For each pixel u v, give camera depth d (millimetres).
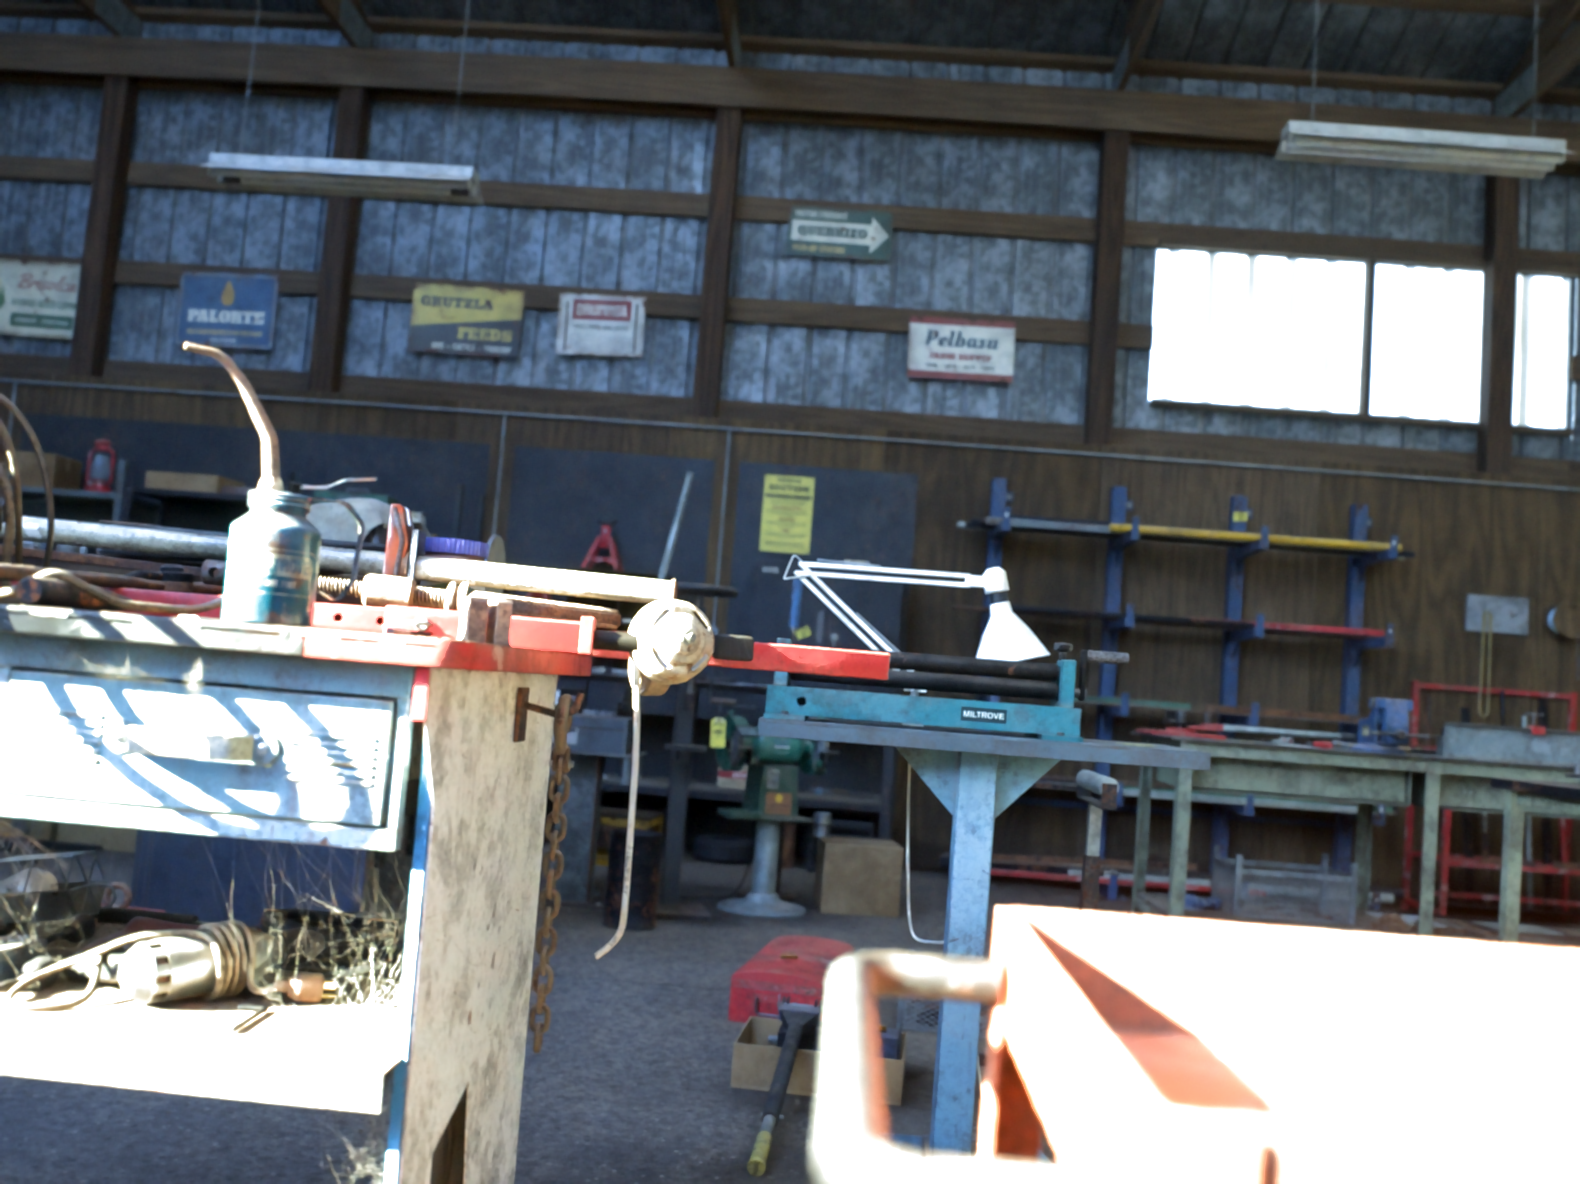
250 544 1331
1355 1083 715
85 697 1366
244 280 8043
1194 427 7814
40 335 8066
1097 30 7736
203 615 1607
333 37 8176
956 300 7918
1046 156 7961
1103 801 3243
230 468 7807
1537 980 789
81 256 8139
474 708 1496
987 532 7623
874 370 7906
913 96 7793
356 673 1362
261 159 6212
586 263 8015
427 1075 1414
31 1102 2710
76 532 1821
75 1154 2460
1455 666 7475
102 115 8008
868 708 2691
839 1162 443
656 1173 2620
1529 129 7650
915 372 7855
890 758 7102
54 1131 2564
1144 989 797
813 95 7815
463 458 7760
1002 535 7293
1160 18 7613
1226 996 795
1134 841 7471
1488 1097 704
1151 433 7782
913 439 7676
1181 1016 795
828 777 7555
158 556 1889
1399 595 7514
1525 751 5105
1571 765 5057
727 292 7883
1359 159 6202
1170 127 7726
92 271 7939
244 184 6384
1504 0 7232
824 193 7994
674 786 5598
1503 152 5995
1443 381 7797
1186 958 797
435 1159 1566
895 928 5598
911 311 7884
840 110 7803
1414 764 4996
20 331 8073
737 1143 2829
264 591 1328
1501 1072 759
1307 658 7508
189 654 1369
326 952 1693
